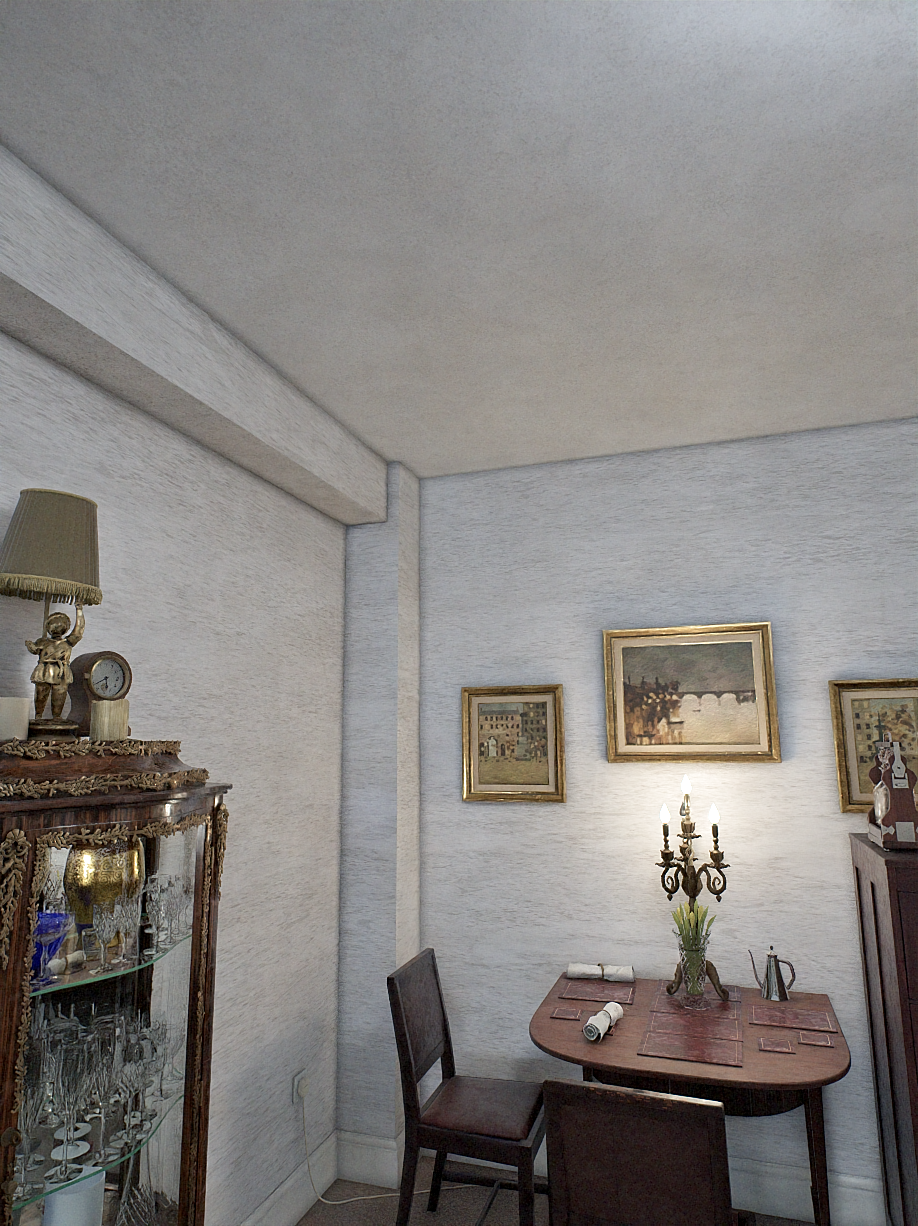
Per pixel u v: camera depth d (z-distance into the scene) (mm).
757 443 3190
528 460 3436
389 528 3389
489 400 2829
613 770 3159
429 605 3544
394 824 3156
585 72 1446
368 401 2828
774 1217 2703
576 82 1467
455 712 3419
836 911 2822
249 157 1648
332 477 2929
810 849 2882
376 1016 3048
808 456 3117
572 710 3254
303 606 3053
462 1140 2407
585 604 3311
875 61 1428
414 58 1413
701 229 1893
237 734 2585
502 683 3371
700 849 3004
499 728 3324
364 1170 2944
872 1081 2701
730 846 2972
